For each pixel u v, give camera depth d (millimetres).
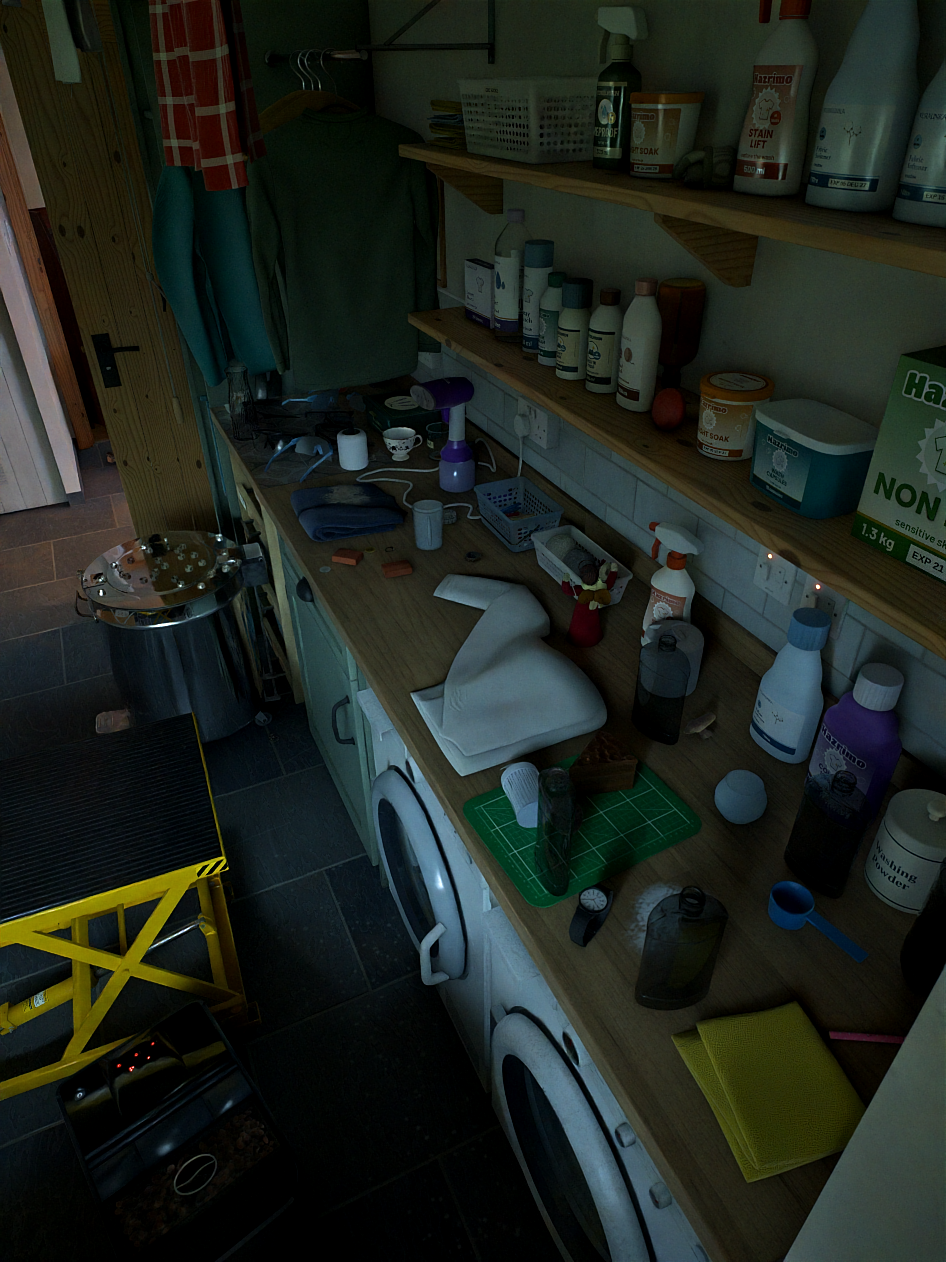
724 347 1382
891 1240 582
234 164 914
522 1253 1548
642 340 1329
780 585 1390
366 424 2555
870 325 1116
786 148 1002
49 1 1453
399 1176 1660
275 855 2337
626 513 1784
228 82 865
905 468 936
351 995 1983
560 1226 1358
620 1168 1148
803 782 1274
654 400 1322
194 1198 1303
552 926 1071
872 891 1105
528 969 1204
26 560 3757
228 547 2536
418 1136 1720
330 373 2226
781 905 1088
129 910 2192
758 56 992
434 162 1632
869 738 1115
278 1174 1310
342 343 2215
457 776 1297
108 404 3044
